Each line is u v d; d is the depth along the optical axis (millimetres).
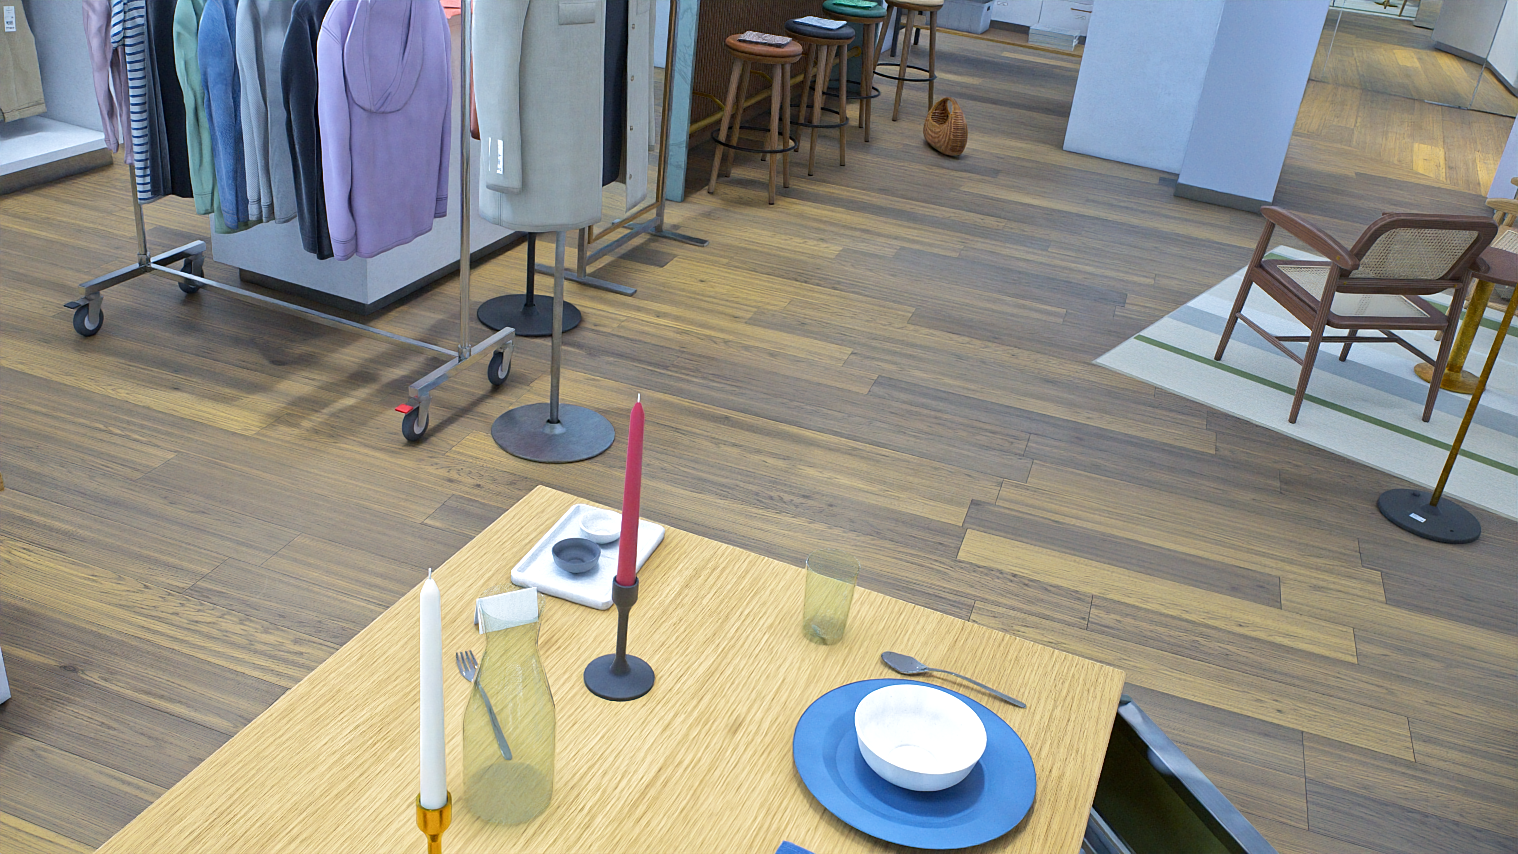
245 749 1356
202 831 1252
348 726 1403
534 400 3770
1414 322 4112
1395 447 4101
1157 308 5000
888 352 4349
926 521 3401
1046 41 8488
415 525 3128
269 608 2784
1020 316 4770
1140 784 2436
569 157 3033
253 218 3417
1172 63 6631
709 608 1667
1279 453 3986
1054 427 3978
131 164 3584
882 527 3351
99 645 2617
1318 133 8097
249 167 3350
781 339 4349
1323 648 3075
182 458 3283
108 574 2827
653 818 1332
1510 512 3788
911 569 3190
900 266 5106
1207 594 3232
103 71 3405
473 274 4567
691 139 6239
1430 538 3597
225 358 3796
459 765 1370
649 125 3392
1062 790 1434
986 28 8778
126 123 3526
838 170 6201
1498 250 4583
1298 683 2940
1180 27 6549
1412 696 2941
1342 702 2894
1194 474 3800
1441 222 3871
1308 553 3464
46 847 2152
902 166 6383
